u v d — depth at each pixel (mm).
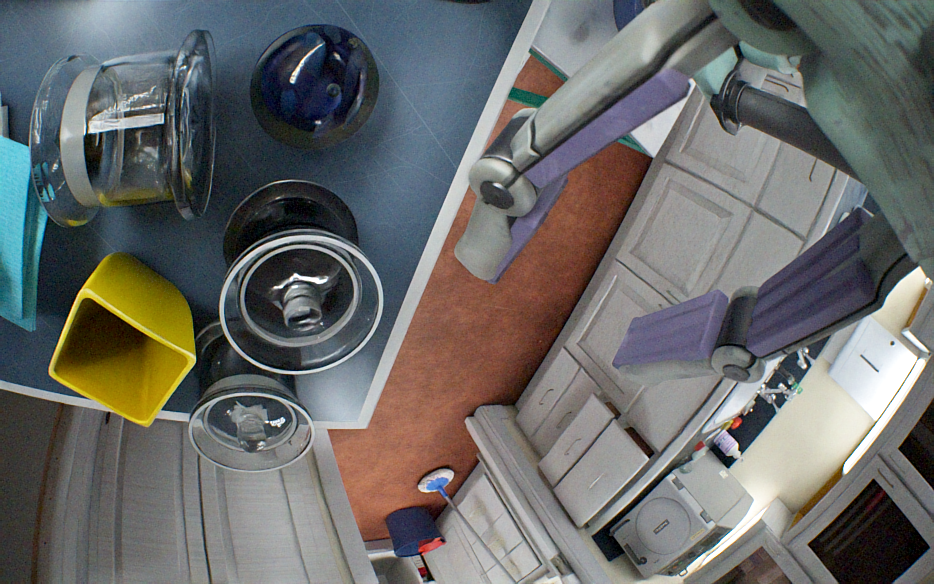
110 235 223
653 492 1346
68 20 132
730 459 1539
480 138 315
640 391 1467
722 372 68
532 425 1923
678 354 76
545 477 1745
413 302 376
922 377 675
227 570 820
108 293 174
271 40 213
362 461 1915
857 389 1020
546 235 1600
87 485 739
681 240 1400
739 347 62
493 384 1984
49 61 138
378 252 333
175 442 1094
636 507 1390
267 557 915
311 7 211
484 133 314
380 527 2434
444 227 347
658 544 1245
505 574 1793
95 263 226
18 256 142
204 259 270
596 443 1495
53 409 798
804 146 319
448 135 303
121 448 948
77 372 186
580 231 1668
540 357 2027
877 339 975
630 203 1711
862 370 1016
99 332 223
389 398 1733
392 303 367
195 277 273
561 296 1838
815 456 1176
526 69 1186
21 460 586
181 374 213
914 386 699
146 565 677
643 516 1344
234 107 226
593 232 1705
